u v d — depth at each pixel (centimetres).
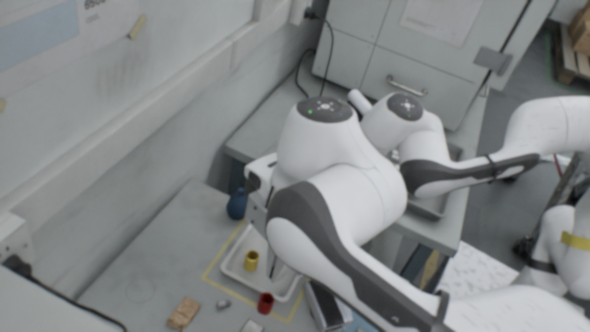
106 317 70.1
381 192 51.5
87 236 91.9
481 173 85.8
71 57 66.9
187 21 93.1
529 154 85.2
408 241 233.2
